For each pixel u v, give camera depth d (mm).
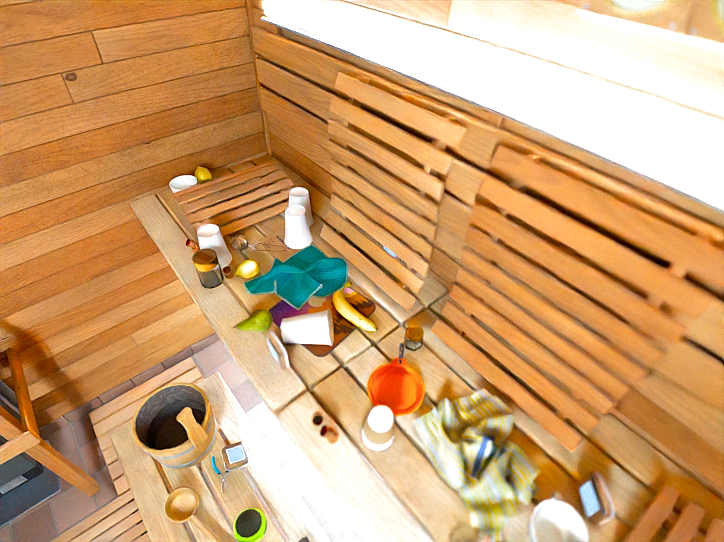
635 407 827
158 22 1168
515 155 698
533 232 796
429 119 811
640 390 800
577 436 787
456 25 767
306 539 1067
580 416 779
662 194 618
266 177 1410
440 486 763
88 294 1501
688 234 579
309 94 1199
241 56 1387
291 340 956
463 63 794
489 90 776
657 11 508
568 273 676
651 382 773
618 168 653
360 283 1150
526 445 823
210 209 1288
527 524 716
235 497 1155
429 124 812
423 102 870
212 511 1126
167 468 1206
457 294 938
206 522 1105
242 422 1321
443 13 777
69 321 1508
